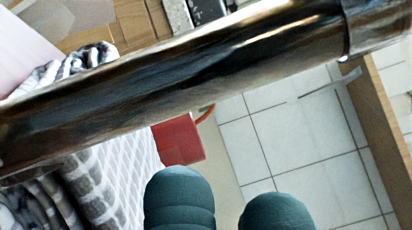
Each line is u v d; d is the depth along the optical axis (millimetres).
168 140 621
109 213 194
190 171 76
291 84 1426
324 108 1409
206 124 1475
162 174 76
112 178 204
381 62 1385
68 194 193
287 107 1427
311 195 1411
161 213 72
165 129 623
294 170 1420
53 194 185
